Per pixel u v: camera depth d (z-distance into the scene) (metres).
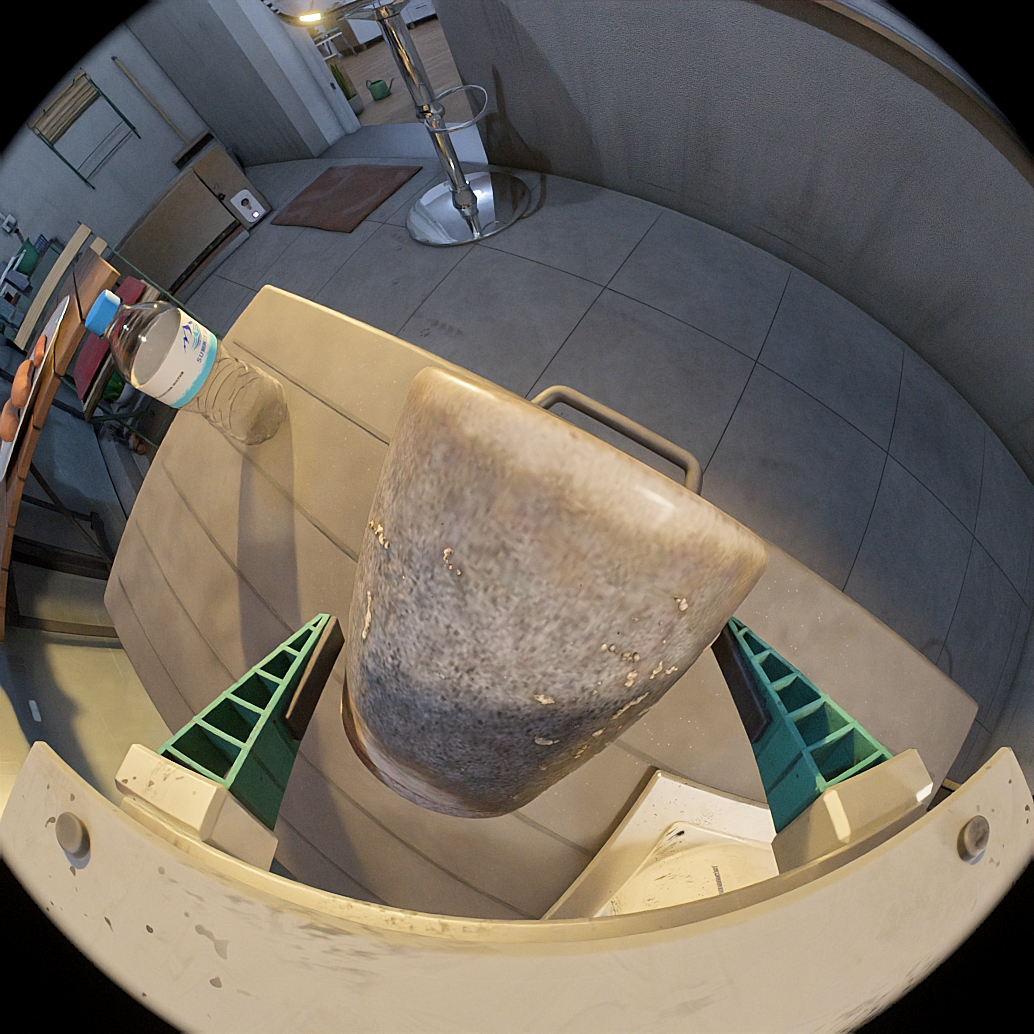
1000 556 0.568
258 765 0.055
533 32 0.534
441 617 0.062
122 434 1.233
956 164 0.208
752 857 0.160
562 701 0.062
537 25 0.506
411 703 0.068
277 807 0.057
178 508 0.335
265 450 0.323
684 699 0.226
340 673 0.268
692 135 0.677
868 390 0.760
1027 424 0.473
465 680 0.063
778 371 0.815
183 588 0.313
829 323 0.813
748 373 0.827
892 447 0.720
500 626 0.059
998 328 0.414
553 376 0.906
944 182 0.279
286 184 1.437
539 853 0.215
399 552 0.067
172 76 0.668
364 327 0.332
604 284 0.940
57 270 0.493
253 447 0.327
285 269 1.207
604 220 0.994
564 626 0.057
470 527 0.059
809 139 0.477
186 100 0.944
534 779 0.073
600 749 0.077
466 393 0.060
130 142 0.844
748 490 0.776
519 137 0.968
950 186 0.272
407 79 0.600
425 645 0.064
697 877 0.154
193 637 0.299
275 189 1.452
